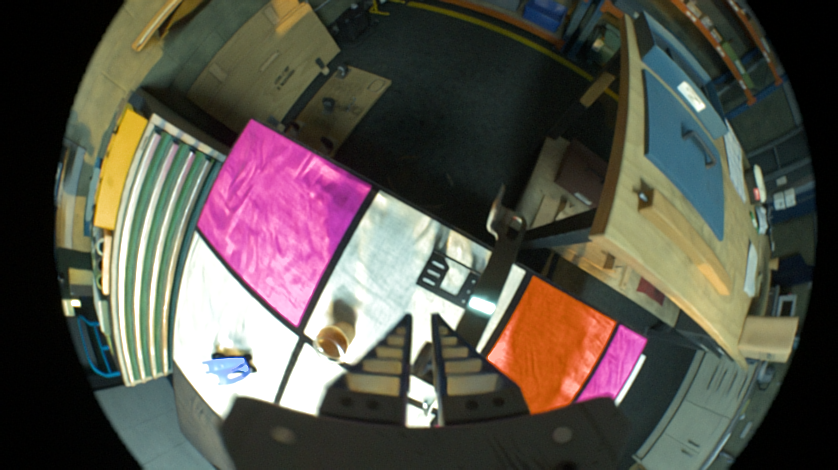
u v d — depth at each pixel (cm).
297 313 41.3
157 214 34.3
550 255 113.3
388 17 137.4
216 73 68.4
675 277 23.4
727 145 27.4
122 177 18.5
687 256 23.8
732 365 46.9
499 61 130.6
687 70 29.9
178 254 46.1
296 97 118.1
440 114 123.5
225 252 42.7
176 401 32.7
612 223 24.4
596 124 125.4
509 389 7.0
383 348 10.1
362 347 40.7
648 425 91.8
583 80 130.9
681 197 25.2
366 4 135.7
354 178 45.3
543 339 41.2
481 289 16.8
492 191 117.6
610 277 92.1
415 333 41.3
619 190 25.0
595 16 88.1
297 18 85.6
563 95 127.8
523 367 40.3
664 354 102.7
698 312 22.4
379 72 128.0
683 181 24.2
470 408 6.2
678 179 24.2
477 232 114.6
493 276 17.3
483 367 9.0
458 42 132.7
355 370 8.0
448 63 129.4
